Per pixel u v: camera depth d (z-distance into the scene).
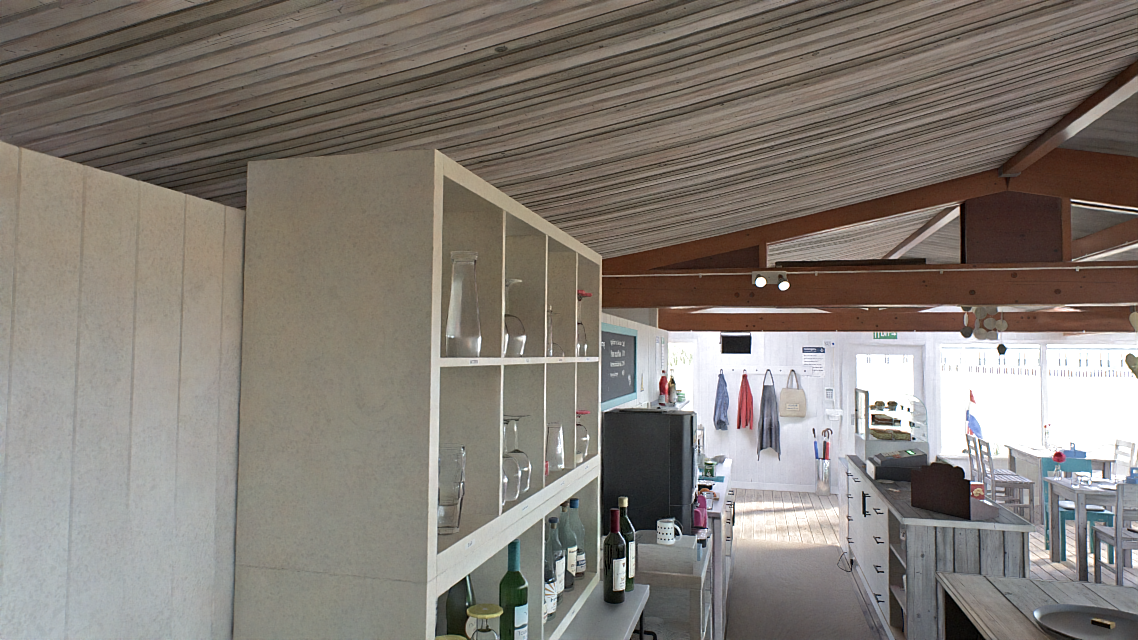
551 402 2.341
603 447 4.054
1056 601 2.626
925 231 5.075
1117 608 2.559
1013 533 3.869
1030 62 2.009
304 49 1.251
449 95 1.507
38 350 1.001
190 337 1.271
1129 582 6.136
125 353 1.139
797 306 3.820
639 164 2.227
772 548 7.086
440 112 1.597
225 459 1.354
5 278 0.957
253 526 1.365
